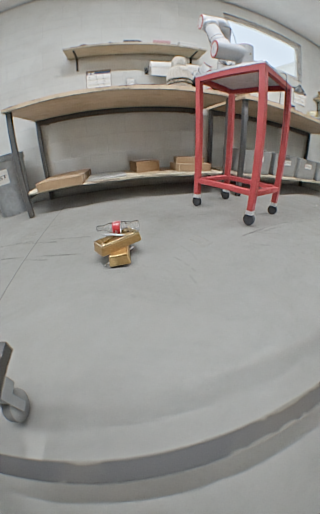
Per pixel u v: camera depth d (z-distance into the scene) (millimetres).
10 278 659
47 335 446
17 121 1283
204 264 714
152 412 301
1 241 984
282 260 722
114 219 1143
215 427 269
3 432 216
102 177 1377
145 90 1021
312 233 955
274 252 777
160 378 363
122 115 1560
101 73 1252
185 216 1146
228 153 1265
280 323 462
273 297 549
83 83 1272
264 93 607
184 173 1470
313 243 849
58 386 332
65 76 1177
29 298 565
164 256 768
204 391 334
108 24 929
